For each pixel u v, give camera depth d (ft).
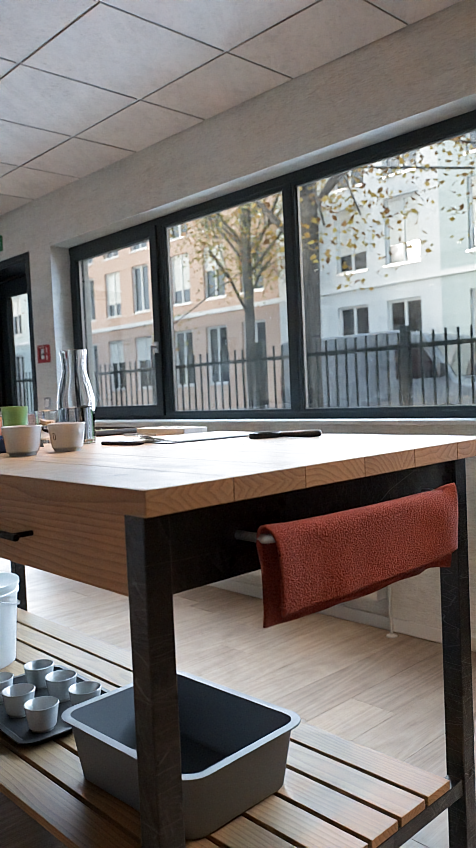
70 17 8.872
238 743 5.298
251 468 3.576
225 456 4.315
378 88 9.877
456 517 4.414
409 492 4.583
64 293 16.775
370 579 3.842
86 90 10.996
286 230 11.884
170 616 3.221
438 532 4.272
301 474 3.583
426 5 8.962
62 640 8.138
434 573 9.718
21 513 3.954
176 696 3.245
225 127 12.101
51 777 5.220
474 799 5.107
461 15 8.937
